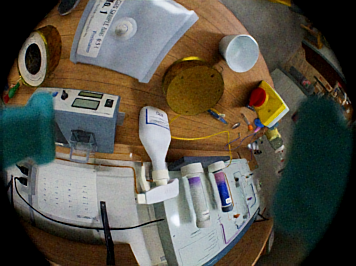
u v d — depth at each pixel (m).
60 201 0.145
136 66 0.150
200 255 0.194
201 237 0.246
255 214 0.455
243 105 0.317
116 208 0.265
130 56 0.130
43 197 0.095
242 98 0.284
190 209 0.298
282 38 0.394
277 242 0.330
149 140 0.211
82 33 0.056
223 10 0.070
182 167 0.315
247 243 0.304
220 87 0.184
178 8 0.070
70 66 0.097
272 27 0.332
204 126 0.396
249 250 0.228
